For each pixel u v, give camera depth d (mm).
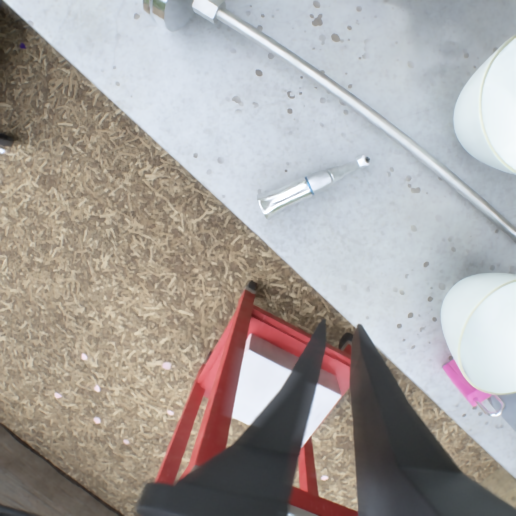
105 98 1047
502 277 199
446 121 233
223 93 237
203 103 239
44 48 1015
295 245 260
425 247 255
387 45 223
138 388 1289
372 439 94
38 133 1081
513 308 239
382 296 266
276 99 236
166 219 1131
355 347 122
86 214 1139
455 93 228
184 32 227
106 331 1238
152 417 1319
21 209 1145
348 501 1384
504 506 60
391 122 236
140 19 226
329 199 251
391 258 258
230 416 509
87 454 1390
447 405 287
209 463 68
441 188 244
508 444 295
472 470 1323
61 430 1367
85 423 1348
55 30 230
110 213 1135
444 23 217
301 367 104
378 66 227
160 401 1298
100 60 234
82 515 1338
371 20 220
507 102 217
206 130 243
